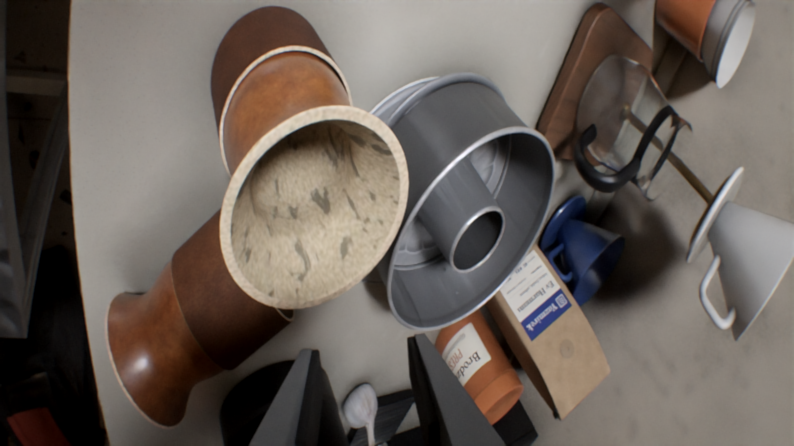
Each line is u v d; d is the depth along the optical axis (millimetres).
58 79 749
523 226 415
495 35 346
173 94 242
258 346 282
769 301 379
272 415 68
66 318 1037
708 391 450
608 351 600
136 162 252
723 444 419
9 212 358
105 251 273
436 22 311
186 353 254
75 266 1159
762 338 385
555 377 478
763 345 383
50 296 943
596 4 372
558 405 469
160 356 254
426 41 317
